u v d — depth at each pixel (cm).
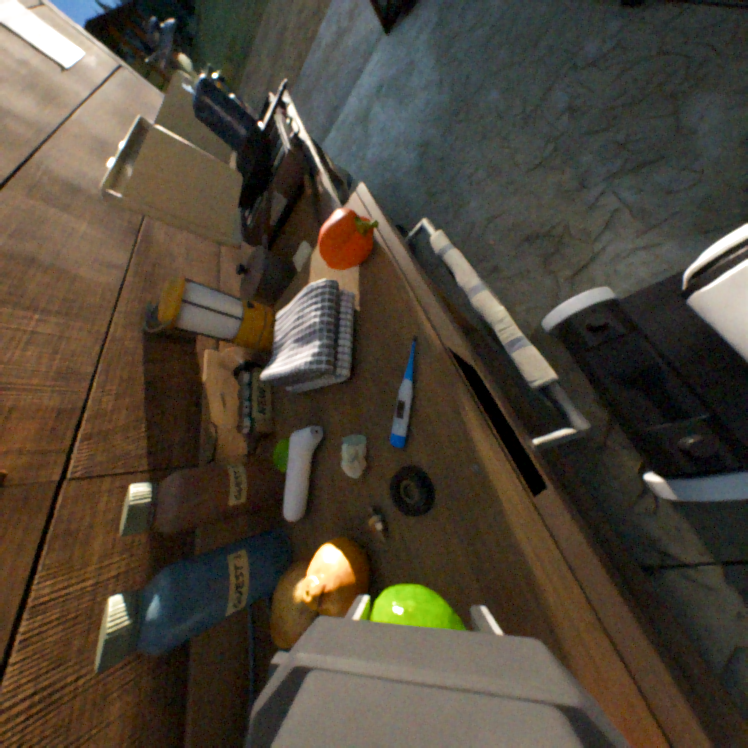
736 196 66.1
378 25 221.2
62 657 30.3
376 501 28.2
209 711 34.5
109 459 42.3
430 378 26.0
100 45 109.8
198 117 78.4
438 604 13.1
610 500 72.7
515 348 27.7
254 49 721.6
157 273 68.6
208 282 80.4
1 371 39.0
